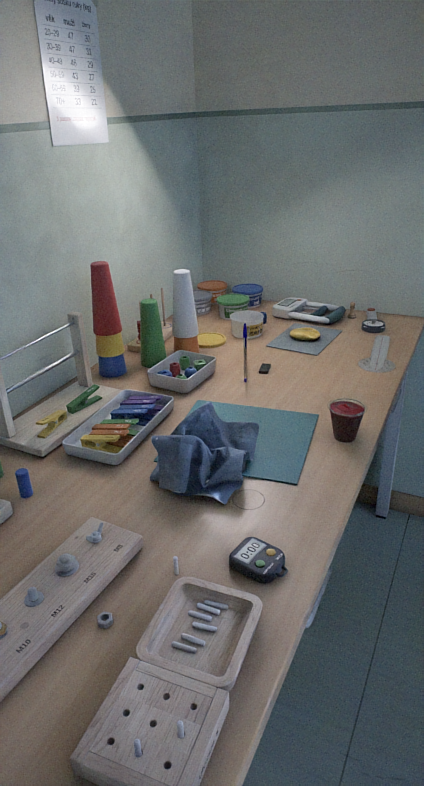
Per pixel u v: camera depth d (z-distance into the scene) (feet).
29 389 4.240
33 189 3.930
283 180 5.648
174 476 3.118
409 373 5.916
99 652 2.285
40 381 4.335
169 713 1.939
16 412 4.157
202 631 2.295
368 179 5.289
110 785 1.788
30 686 2.163
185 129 5.624
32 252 4.025
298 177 5.570
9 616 2.367
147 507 3.103
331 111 5.182
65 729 2.006
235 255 6.236
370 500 6.778
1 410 3.612
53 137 4.007
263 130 5.528
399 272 5.524
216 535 2.876
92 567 2.600
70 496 3.224
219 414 3.981
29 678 2.194
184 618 2.357
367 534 6.346
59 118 4.028
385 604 5.459
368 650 5.013
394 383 4.313
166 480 3.199
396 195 5.240
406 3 4.592
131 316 5.324
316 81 5.133
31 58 3.716
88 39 4.155
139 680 2.056
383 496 6.422
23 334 4.085
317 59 5.053
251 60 5.304
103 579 2.548
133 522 2.996
